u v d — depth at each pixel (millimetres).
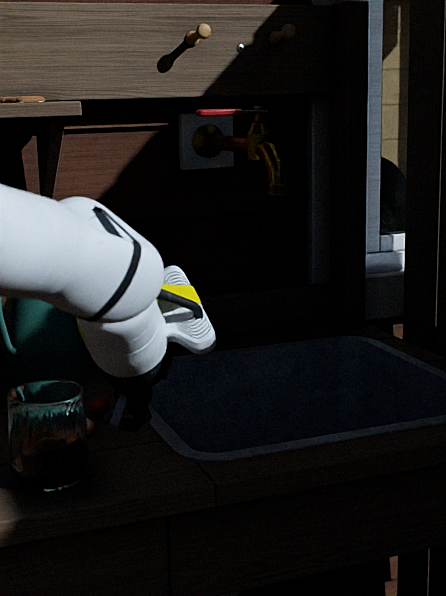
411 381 1348
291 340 1494
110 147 1455
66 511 902
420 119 1510
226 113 1249
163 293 801
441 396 1278
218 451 1433
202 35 1355
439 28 1436
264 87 1468
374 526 1074
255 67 1456
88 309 651
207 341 827
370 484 1060
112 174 1462
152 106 1460
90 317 660
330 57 1498
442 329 1510
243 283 1577
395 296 1660
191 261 1539
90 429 1100
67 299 627
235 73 1446
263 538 1023
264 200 1559
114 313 669
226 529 1004
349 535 1064
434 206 1497
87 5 1345
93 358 834
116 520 923
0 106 1196
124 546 959
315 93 1502
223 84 1443
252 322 1543
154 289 682
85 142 1440
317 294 1576
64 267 590
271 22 1450
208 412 1419
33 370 1262
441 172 1469
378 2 1567
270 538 1026
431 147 1488
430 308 1537
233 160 1498
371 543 1077
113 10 1360
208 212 1527
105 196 1462
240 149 1325
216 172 1523
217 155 1486
